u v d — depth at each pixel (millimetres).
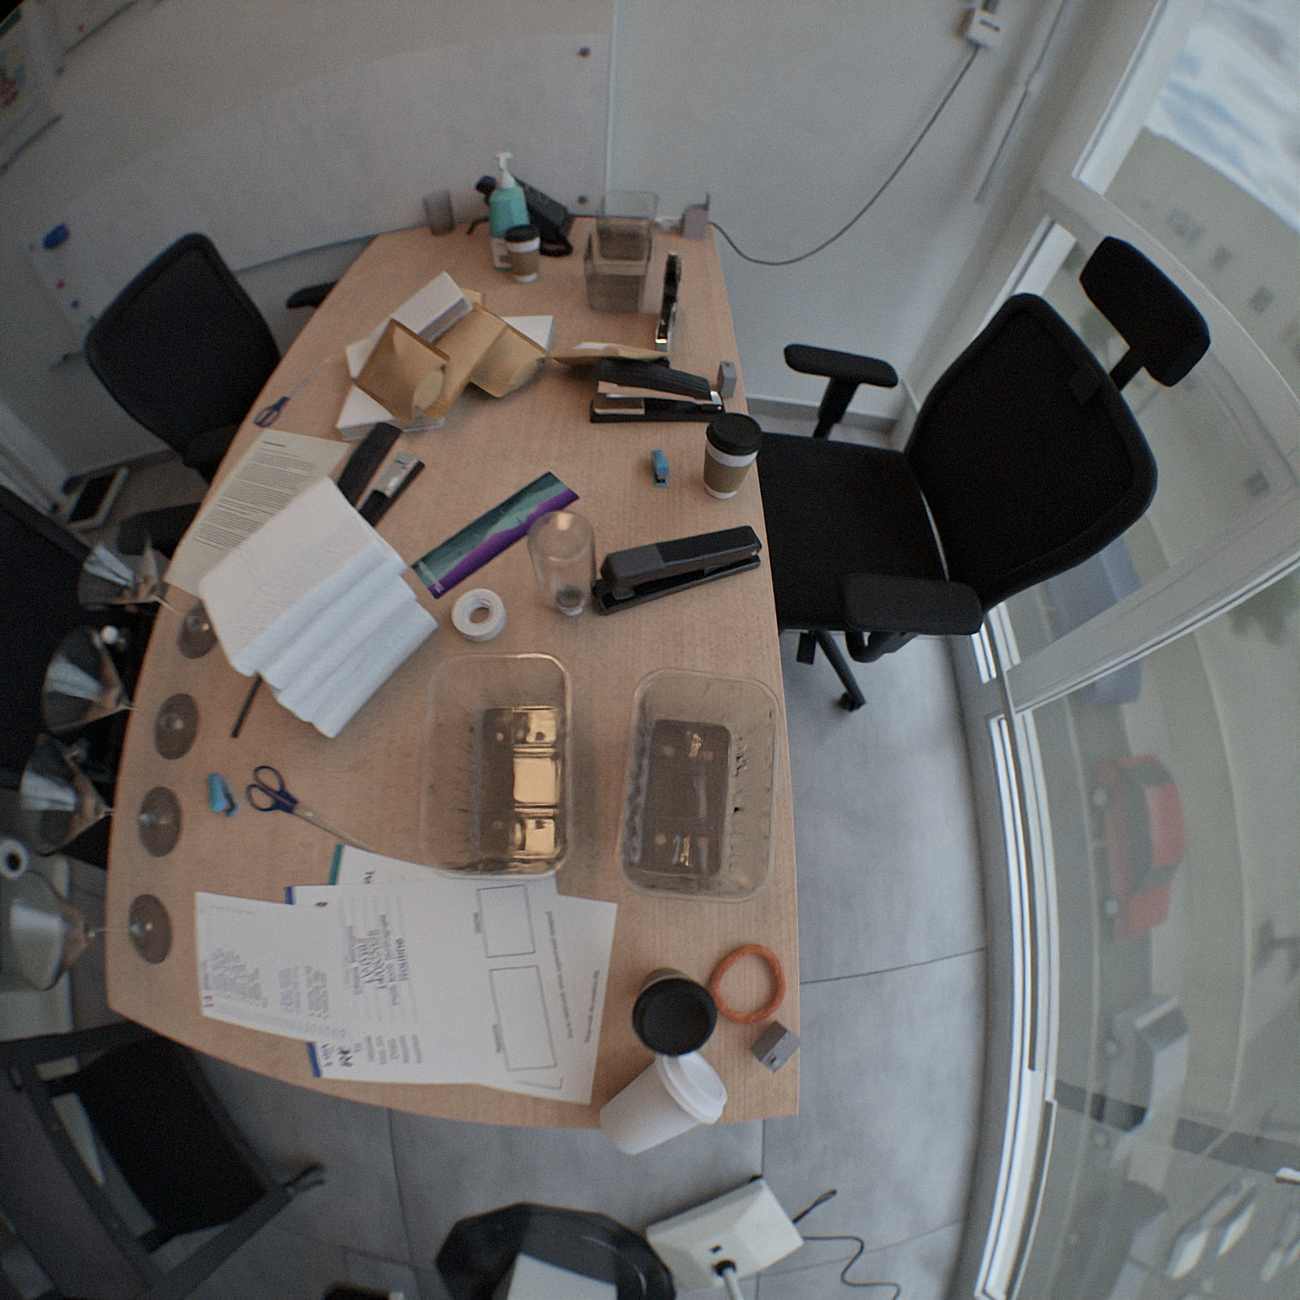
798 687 1361
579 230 911
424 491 606
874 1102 970
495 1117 366
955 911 1169
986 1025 1051
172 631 503
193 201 619
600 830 481
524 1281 633
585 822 483
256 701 487
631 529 607
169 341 681
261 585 348
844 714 1345
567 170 837
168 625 505
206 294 732
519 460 634
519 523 597
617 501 621
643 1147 329
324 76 472
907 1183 869
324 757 476
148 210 568
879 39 522
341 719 446
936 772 1307
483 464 628
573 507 612
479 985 414
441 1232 737
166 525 650
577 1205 822
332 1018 378
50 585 533
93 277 641
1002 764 1225
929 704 1379
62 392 951
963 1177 866
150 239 649
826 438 1131
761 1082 401
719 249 1134
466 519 594
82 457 1282
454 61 534
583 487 625
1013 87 535
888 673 1401
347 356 663
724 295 831
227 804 428
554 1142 890
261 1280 502
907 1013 1064
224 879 412
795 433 1715
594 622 559
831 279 1200
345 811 459
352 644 411
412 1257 683
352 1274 611
